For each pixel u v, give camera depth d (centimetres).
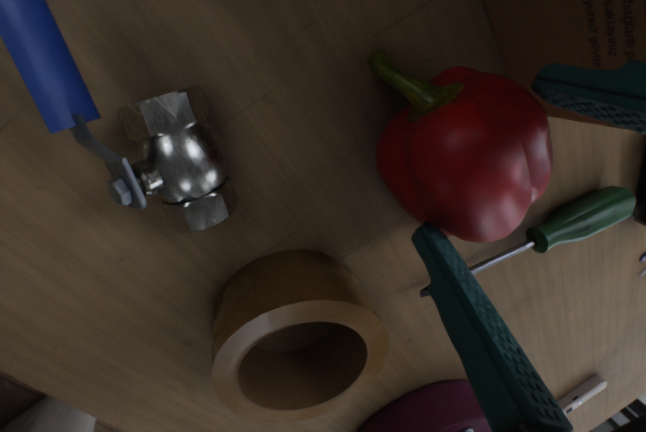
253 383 18.5
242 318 14.8
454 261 12.8
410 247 21.0
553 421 7.1
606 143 21.4
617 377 46.6
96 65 12.1
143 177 11.1
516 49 15.0
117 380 20.2
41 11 8.0
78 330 17.7
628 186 24.4
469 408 27.5
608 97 8.3
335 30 13.9
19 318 16.3
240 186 16.3
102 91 12.6
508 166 10.8
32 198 13.8
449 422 26.2
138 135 11.4
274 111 15.0
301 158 16.4
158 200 15.5
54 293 16.2
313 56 14.2
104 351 18.8
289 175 16.6
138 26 11.9
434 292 12.1
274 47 13.6
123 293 17.3
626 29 9.9
